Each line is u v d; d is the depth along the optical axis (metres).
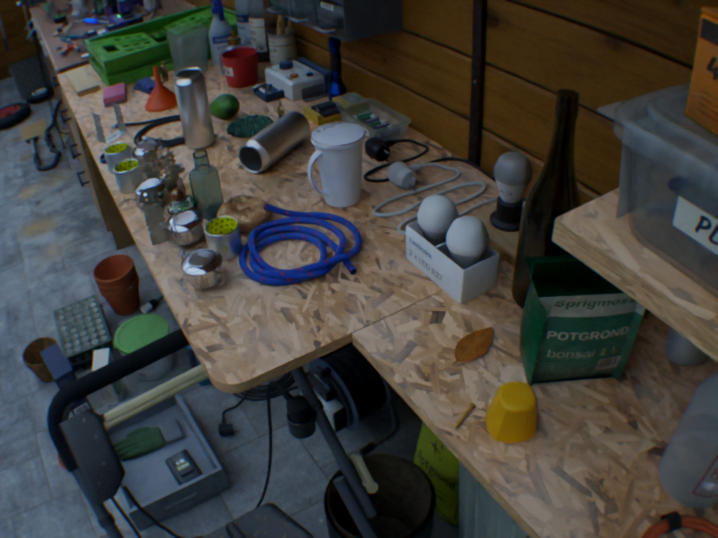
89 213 2.959
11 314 2.364
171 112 1.450
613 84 0.795
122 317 2.317
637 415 0.663
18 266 2.638
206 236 0.936
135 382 2.043
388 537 1.418
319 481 1.707
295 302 0.867
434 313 0.832
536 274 0.641
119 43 1.779
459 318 0.821
